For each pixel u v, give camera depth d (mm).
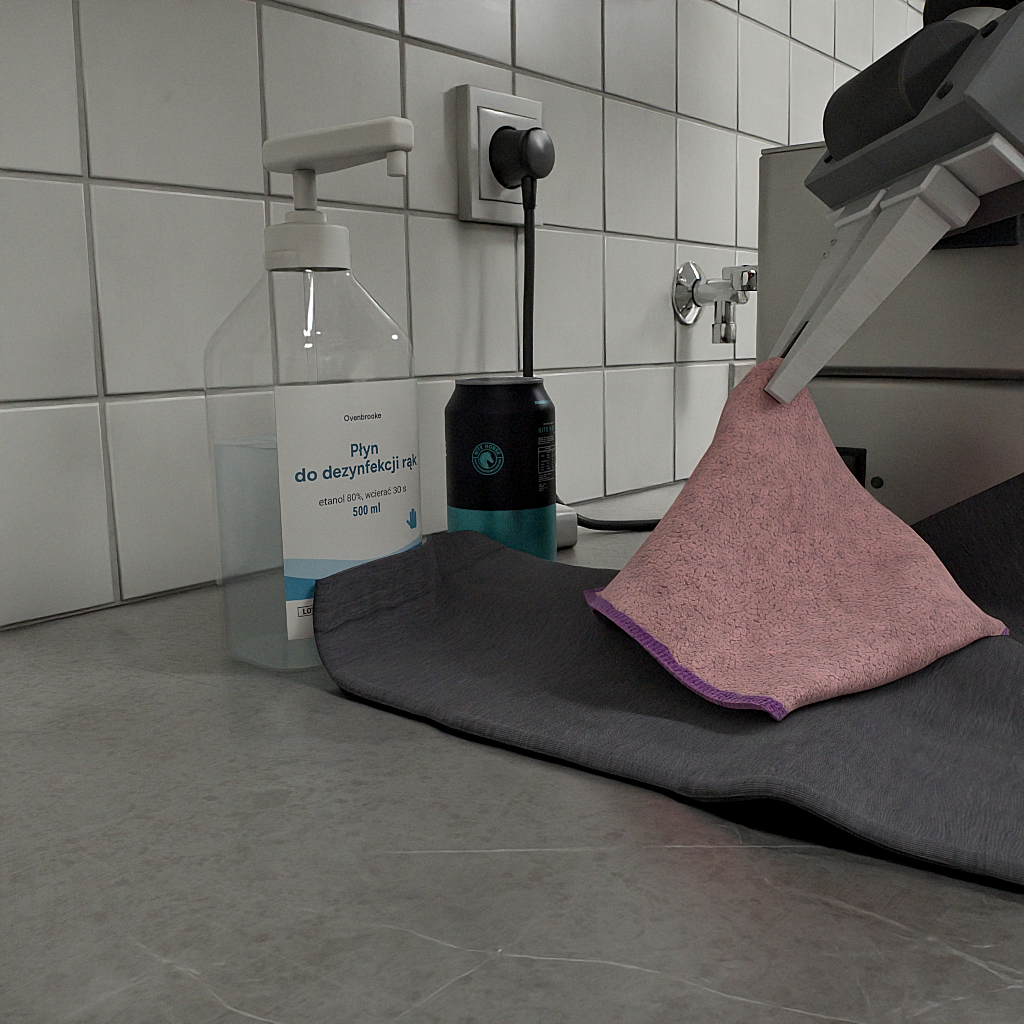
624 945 213
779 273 505
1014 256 433
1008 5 349
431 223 623
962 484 461
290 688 375
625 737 312
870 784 270
